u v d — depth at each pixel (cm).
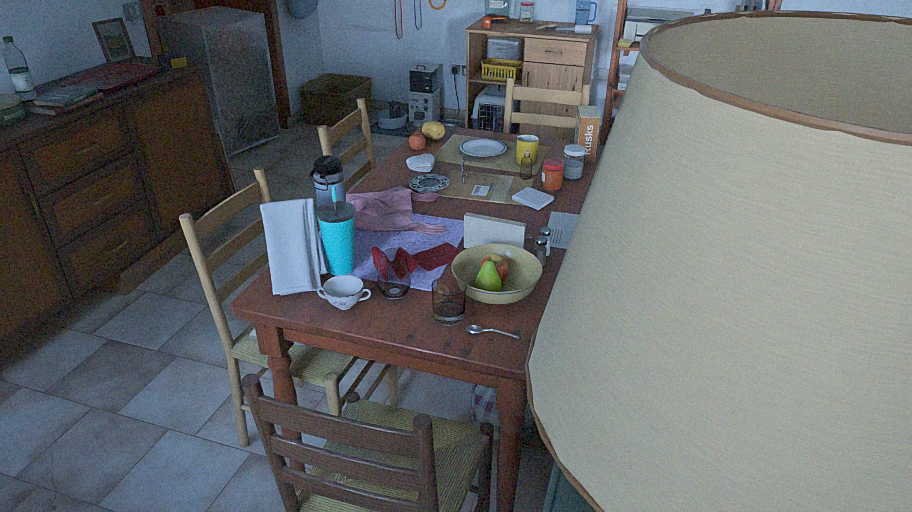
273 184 394.8
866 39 50.9
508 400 151.0
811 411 32.6
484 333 151.4
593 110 237.2
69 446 217.3
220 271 310.7
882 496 32.6
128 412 230.9
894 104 52.7
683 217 35.2
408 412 170.4
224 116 414.7
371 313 157.8
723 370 34.6
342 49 499.4
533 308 160.1
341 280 162.1
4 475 206.9
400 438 112.8
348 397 173.4
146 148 282.2
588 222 45.1
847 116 55.1
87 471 208.5
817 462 33.1
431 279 170.1
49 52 283.6
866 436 31.9
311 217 164.1
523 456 215.1
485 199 210.7
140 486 203.6
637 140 38.7
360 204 199.6
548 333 50.2
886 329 30.0
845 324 30.8
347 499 130.2
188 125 309.7
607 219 41.4
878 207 28.8
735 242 33.0
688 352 35.9
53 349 260.2
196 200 324.4
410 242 186.6
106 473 207.8
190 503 198.4
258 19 414.6
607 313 40.9
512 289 166.1
